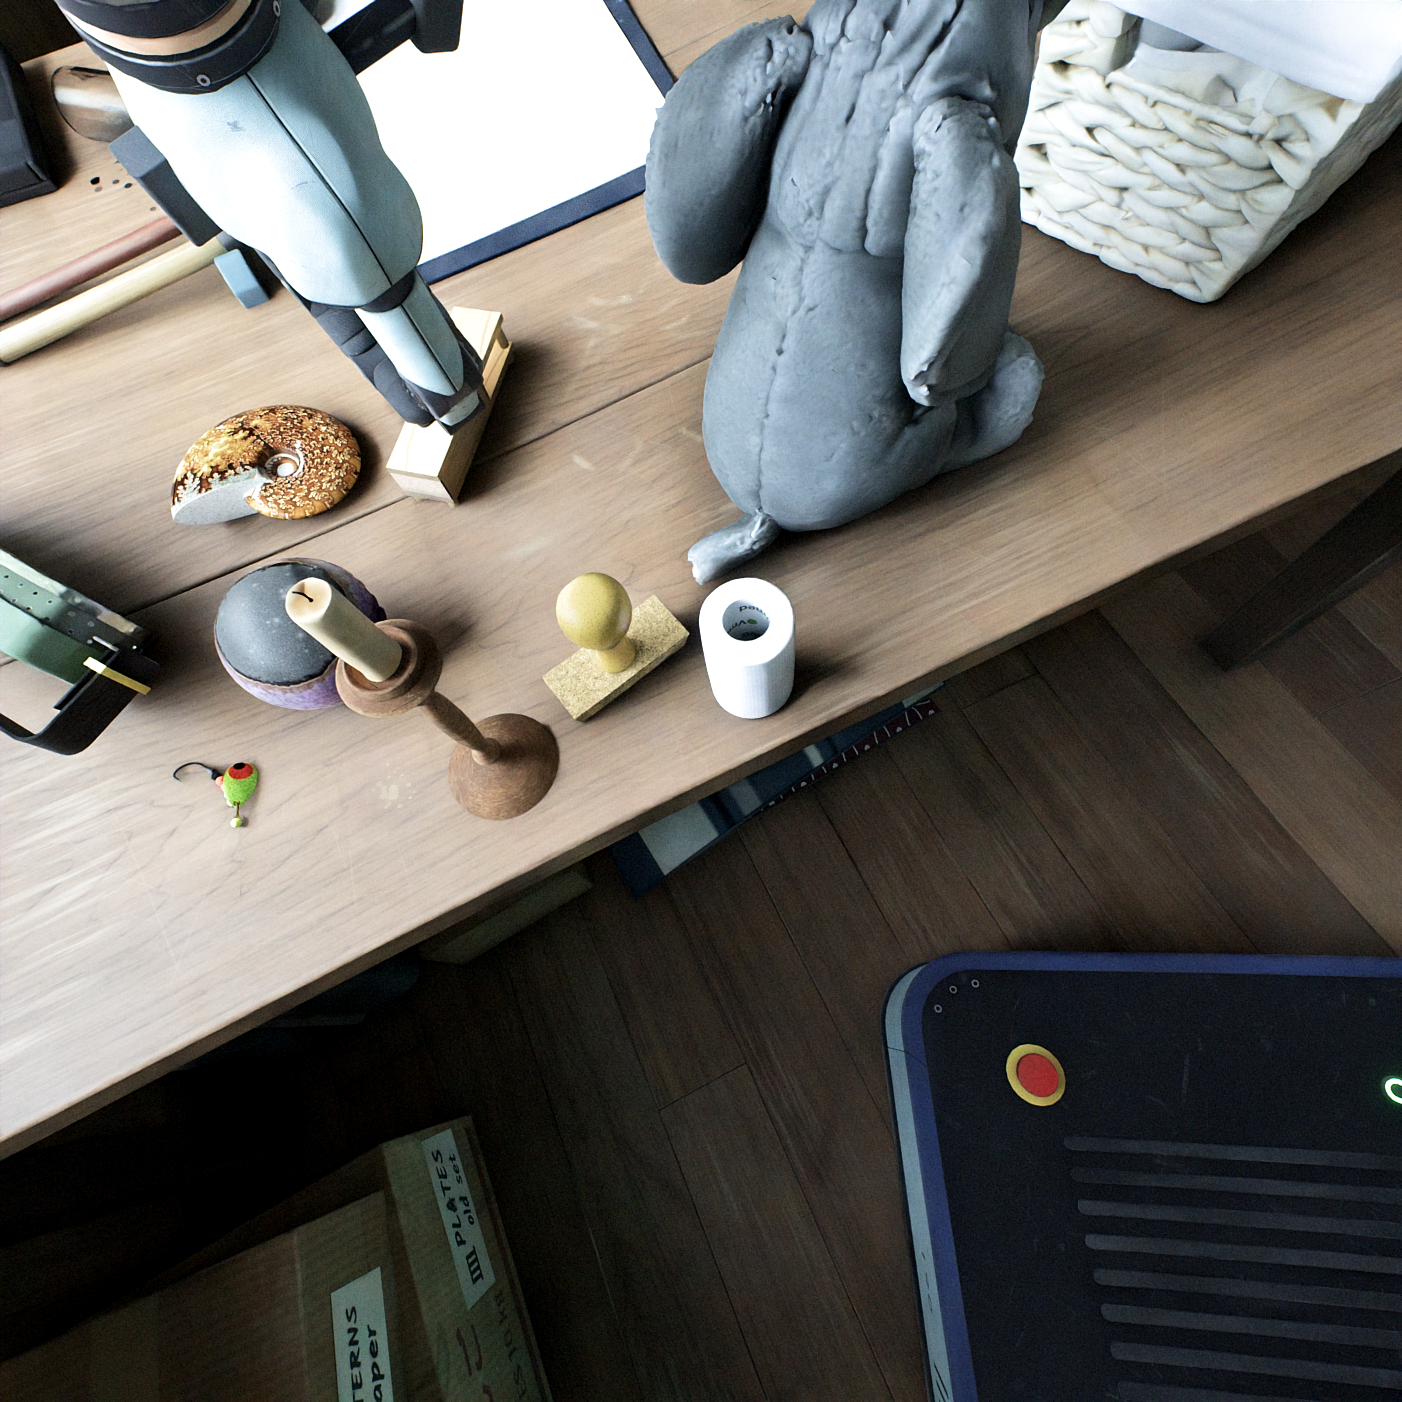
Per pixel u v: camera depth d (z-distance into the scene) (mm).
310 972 412
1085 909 1052
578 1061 1056
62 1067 411
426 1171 885
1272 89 398
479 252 574
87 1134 932
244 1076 1102
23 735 426
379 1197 801
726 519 479
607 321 544
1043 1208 731
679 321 536
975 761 1134
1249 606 1045
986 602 441
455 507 504
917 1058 779
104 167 644
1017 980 793
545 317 551
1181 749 1110
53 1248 850
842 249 338
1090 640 1177
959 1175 745
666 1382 937
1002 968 798
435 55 645
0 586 427
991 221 295
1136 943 1033
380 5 303
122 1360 662
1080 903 1055
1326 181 454
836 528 468
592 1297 970
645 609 440
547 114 610
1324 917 1024
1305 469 446
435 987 1111
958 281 300
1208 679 1139
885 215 326
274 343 568
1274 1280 702
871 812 1124
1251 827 1067
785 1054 1031
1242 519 441
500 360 526
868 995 1043
